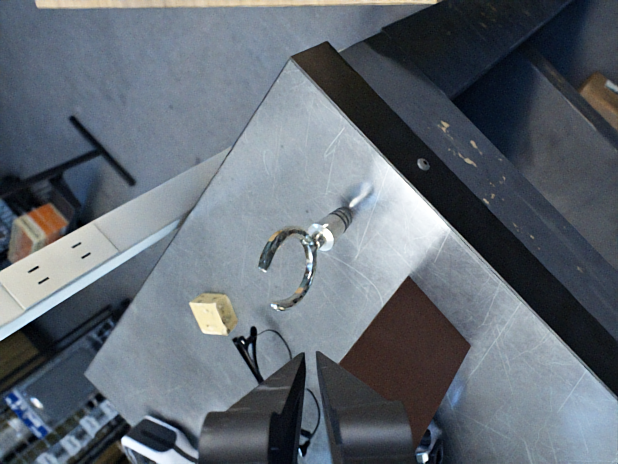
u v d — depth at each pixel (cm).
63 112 234.6
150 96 198.2
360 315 44.9
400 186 36.5
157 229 50.1
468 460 46.1
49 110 240.0
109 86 208.6
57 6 58.5
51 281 42.5
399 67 44.6
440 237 36.7
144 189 229.0
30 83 238.0
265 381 19.1
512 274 36.4
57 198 224.3
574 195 80.0
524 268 37.5
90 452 236.2
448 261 37.3
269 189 43.6
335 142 37.7
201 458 14.5
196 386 67.8
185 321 61.5
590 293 41.3
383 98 40.9
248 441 14.6
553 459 40.7
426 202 36.0
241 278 51.6
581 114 74.3
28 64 231.7
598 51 105.3
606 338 38.1
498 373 39.7
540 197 45.3
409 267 39.5
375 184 37.5
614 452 37.4
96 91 214.6
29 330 381.8
